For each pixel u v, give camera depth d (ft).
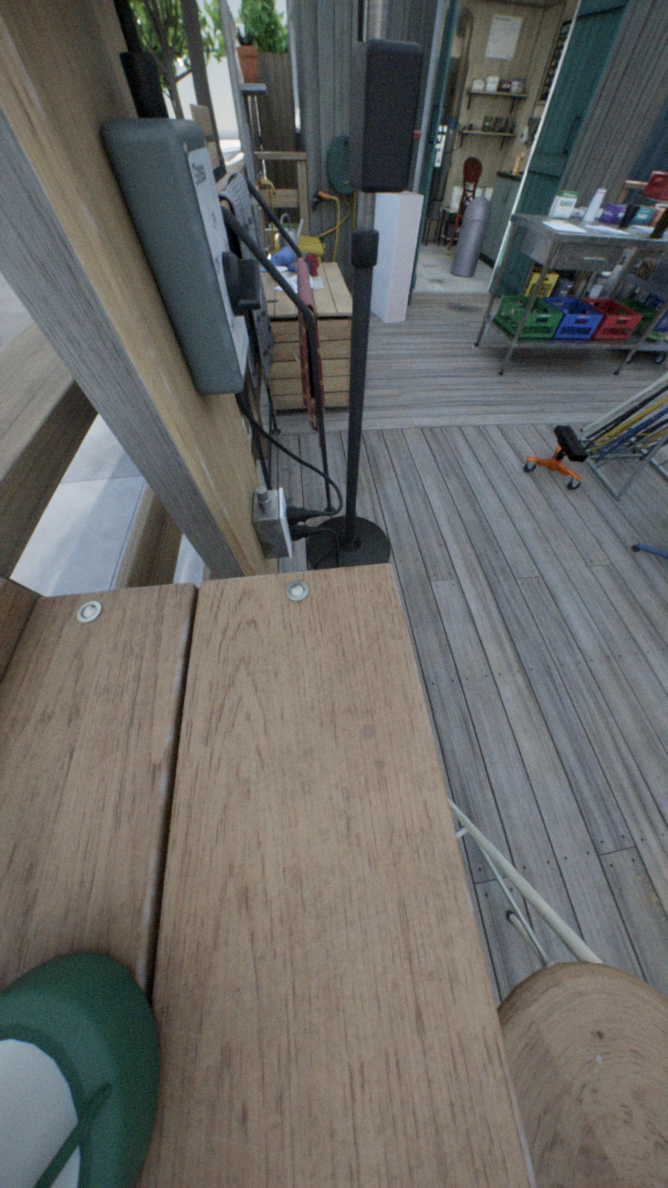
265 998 0.394
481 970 0.411
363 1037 0.377
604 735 3.497
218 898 0.448
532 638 4.128
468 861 2.914
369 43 1.157
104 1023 0.328
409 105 1.318
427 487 5.641
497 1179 0.317
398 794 0.524
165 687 0.610
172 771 0.552
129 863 0.466
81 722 0.572
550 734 3.516
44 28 0.357
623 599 4.473
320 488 5.574
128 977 0.388
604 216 6.579
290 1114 0.342
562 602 4.428
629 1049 0.896
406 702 0.605
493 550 4.905
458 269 12.817
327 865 0.472
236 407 1.365
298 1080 0.356
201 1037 0.373
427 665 3.916
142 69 0.478
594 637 4.146
